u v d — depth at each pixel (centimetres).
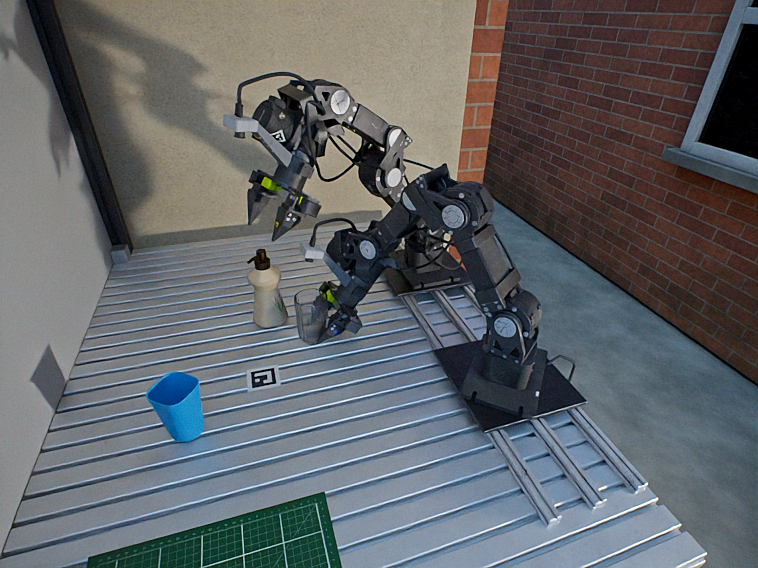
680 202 227.6
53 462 63.3
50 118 87.7
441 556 54.0
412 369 83.0
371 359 84.8
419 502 60.1
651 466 166.6
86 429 68.5
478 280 69.2
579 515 59.0
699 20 203.7
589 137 280.9
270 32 113.5
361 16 118.4
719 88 198.3
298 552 53.7
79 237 93.2
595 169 280.3
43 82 86.9
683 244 229.6
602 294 270.8
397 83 131.1
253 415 72.2
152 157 119.9
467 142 149.2
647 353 223.8
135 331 90.4
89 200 102.7
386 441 68.6
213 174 127.7
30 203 74.3
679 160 215.3
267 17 111.5
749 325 203.3
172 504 58.6
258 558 52.9
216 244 123.6
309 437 68.8
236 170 129.2
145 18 103.5
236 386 77.6
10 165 69.6
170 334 89.2
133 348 85.2
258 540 54.8
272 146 66.8
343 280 84.7
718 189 207.8
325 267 114.2
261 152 128.9
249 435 68.7
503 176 382.5
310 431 70.9
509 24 340.8
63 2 97.2
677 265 234.8
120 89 109.3
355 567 52.7
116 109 111.3
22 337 65.3
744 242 200.1
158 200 126.4
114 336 88.0
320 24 116.2
